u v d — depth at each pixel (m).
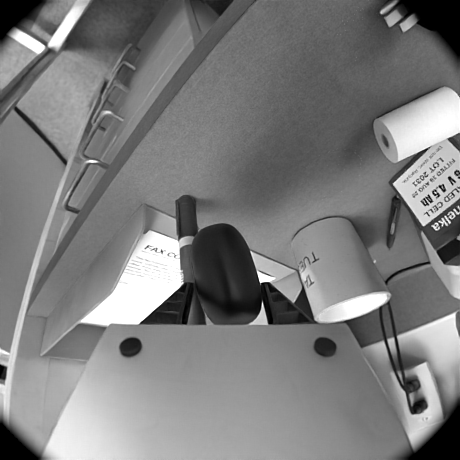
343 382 0.057
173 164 0.196
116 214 0.231
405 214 0.302
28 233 0.841
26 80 0.555
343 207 0.272
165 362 0.064
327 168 0.223
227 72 0.147
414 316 0.454
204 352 0.067
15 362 0.339
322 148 0.204
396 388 0.423
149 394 0.055
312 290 0.259
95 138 0.588
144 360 0.064
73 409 0.050
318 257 0.261
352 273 0.237
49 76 0.856
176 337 0.072
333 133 0.193
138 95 0.364
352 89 0.165
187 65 0.161
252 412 0.051
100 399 0.053
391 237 0.323
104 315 0.406
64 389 0.370
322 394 0.054
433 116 0.154
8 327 0.671
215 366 0.063
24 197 0.857
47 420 0.327
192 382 0.058
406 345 0.465
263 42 0.136
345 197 0.259
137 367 0.062
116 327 0.075
